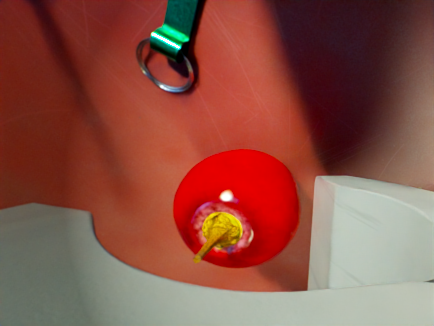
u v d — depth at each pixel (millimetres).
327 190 108
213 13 151
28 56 159
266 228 143
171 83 166
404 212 81
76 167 188
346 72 163
